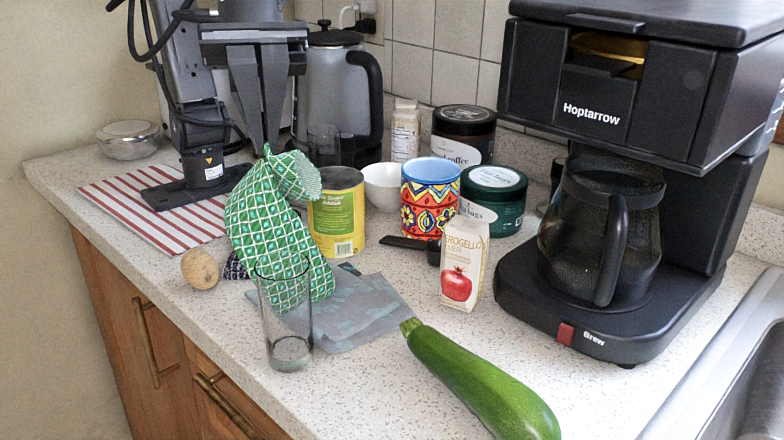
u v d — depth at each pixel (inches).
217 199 34.98
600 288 20.80
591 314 22.93
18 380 45.42
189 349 32.34
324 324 24.41
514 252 27.04
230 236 22.41
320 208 28.02
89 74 41.26
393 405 20.70
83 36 40.11
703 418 20.26
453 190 29.63
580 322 22.52
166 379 38.56
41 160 40.17
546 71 20.05
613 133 19.05
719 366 22.62
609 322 22.49
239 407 29.56
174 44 31.02
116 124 41.03
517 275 25.32
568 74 19.49
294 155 21.37
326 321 24.59
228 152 38.38
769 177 28.92
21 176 40.42
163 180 37.26
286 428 21.20
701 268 25.19
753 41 16.39
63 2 38.52
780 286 27.60
